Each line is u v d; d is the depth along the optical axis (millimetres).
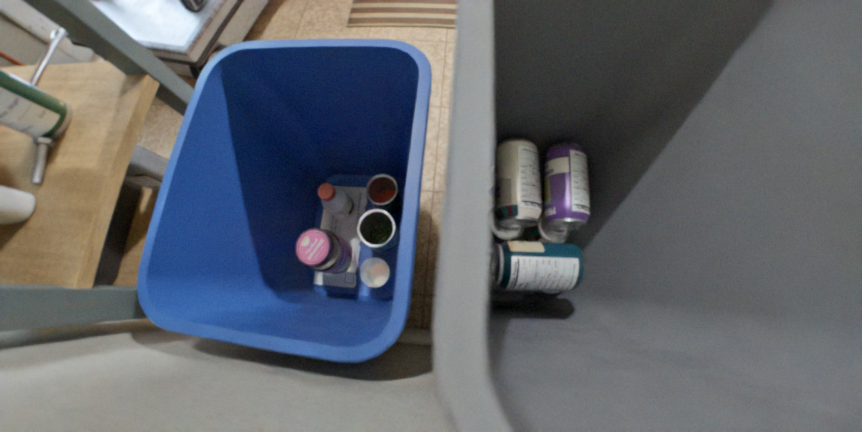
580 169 376
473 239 86
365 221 597
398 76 365
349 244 634
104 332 288
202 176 327
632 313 319
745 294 195
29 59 671
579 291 455
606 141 400
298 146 540
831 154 147
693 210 253
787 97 172
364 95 409
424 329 625
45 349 209
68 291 231
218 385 213
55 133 271
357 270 655
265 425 167
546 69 312
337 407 212
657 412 115
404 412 217
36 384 153
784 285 169
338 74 368
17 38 637
